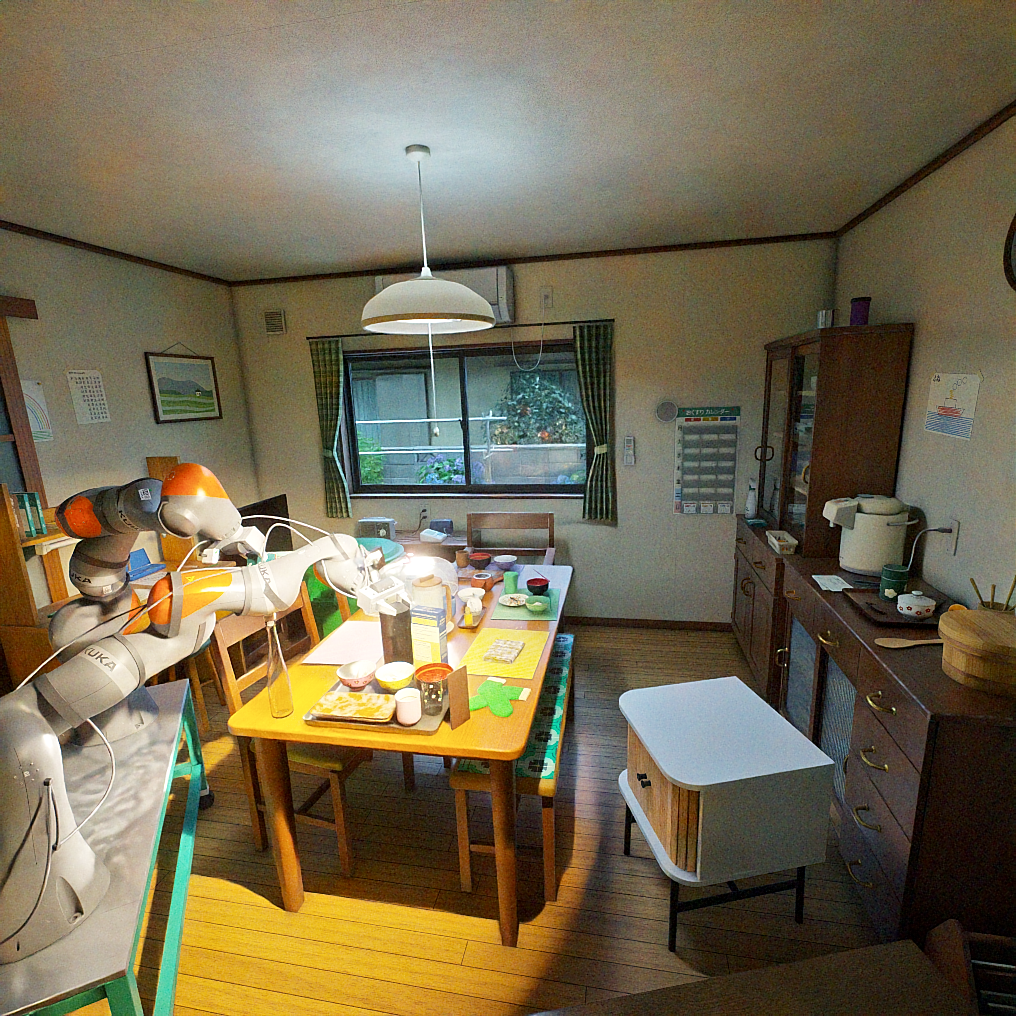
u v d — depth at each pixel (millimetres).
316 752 1809
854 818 1687
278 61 1305
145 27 1171
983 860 1330
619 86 1467
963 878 1350
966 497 1861
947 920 1269
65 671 1160
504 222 2609
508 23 1200
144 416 3049
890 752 1464
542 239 2926
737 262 3112
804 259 3047
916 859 1364
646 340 3293
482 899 1757
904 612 1734
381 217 2471
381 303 1734
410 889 1802
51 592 2513
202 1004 1480
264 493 4008
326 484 3779
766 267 3090
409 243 2911
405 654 1787
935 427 2047
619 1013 1022
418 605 1782
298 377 3759
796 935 1607
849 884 1763
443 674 1680
